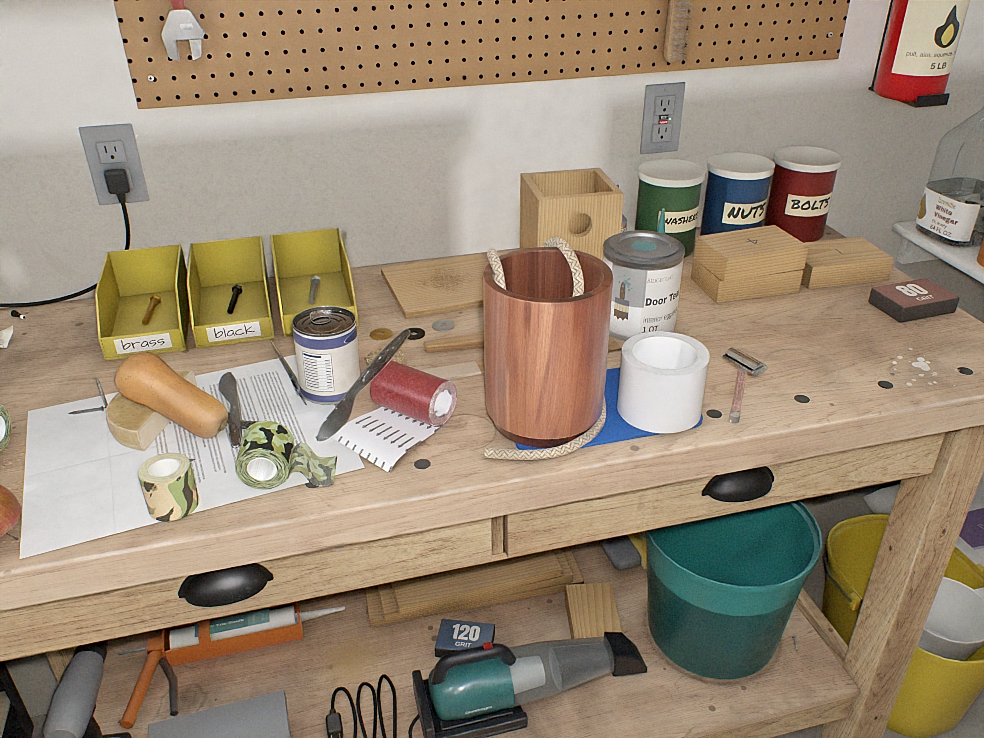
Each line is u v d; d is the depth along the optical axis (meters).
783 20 1.344
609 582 1.670
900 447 1.149
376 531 0.904
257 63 1.171
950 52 1.343
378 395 1.005
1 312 1.256
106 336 1.153
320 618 1.597
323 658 1.518
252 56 1.165
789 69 1.415
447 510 0.916
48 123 1.160
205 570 0.870
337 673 1.491
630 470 0.958
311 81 1.202
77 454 0.960
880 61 1.402
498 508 0.934
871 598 1.391
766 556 1.569
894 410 1.029
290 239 1.313
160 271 1.284
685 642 1.449
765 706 1.430
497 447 0.969
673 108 1.388
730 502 1.115
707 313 1.242
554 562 1.639
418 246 1.401
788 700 1.440
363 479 0.922
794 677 1.479
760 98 1.428
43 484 0.916
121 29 1.107
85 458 0.954
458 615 1.601
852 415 1.019
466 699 1.345
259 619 1.529
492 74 1.265
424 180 1.345
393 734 1.383
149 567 0.849
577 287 0.938
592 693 1.453
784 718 1.454
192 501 0.872
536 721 1.407
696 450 0.970
